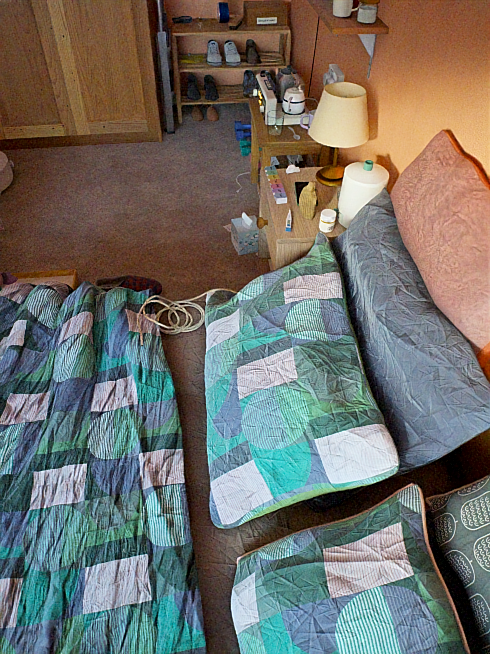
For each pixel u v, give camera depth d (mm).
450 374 928
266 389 1075
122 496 1071
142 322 1407
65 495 1062
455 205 1013
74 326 1343
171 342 1423
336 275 1254
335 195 1752
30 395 1248
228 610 950
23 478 1086
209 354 1301
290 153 2179
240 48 3222
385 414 1037
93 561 977
